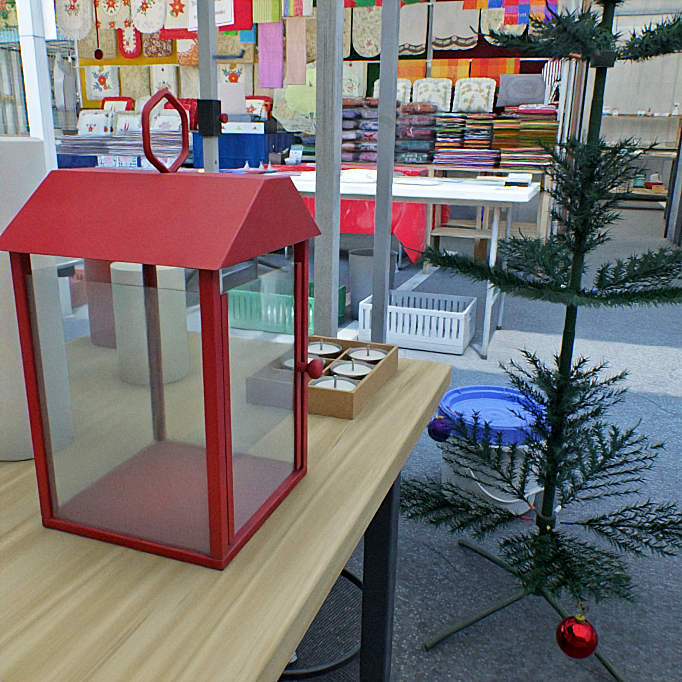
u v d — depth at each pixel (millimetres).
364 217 5006
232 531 339
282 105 6958
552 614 1432
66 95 8422
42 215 328
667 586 1530
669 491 1947
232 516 337
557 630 998
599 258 5787
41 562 336
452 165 4757
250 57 7473
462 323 3073
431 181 3059
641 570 1585
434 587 1511
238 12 5416
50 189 340
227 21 4187
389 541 649
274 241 330
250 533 358
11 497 395
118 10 5740
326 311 1739
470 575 1555
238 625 296
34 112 3306
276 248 333
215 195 312
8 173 392
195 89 7853
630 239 6948
